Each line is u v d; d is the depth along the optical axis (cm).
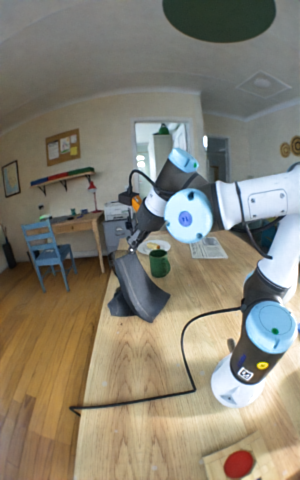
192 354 34.2
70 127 196.1
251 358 16.9
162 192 31.0
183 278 65.5
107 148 214.9
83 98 178.9
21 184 218.3
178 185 29.2
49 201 235.3
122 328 44.2
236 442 12.2
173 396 24.9
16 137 185.5
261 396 19.2
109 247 220.8
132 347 37.9
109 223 208.9
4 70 54.9
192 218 17.9
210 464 9.5
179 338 39.4
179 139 253.9
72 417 58.3
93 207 245.6
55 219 211.6
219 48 79.7
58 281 205.1
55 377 83.2
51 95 145.0
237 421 16.4
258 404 17.9
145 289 51.1
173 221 19.4
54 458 28.5
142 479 8.7
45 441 37.0
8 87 83.0
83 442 14.7
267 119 198.8
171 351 35.9
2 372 70.9
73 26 45.5
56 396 69.4
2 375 68.5
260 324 17.1
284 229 20.9
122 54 100.3
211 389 24.8
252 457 7.8
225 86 155.4
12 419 40.4
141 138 506.3
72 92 156.9
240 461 8.1
